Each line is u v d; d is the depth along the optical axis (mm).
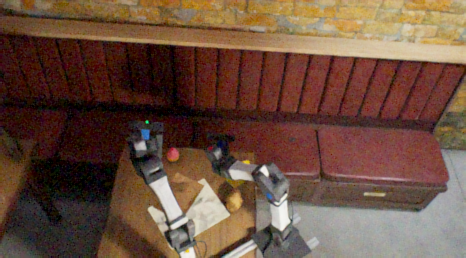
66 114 2558
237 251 1730
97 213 2642
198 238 1783
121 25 2262
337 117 2636
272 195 1455
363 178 2382
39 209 2637
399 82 2392
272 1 2186
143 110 2648
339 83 2409
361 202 2663
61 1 2234
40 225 2570
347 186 2452
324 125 2690
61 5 2246
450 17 2221
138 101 2552
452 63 2300
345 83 2412
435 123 2635
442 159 2495
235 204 1835
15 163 1972
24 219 2589
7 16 2319
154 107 2620
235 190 1885
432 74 2345
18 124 2481
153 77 2421
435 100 2486
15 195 1865
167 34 2235
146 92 2500
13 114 2529
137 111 2658
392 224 2706
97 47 2278
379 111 2584
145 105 2608
